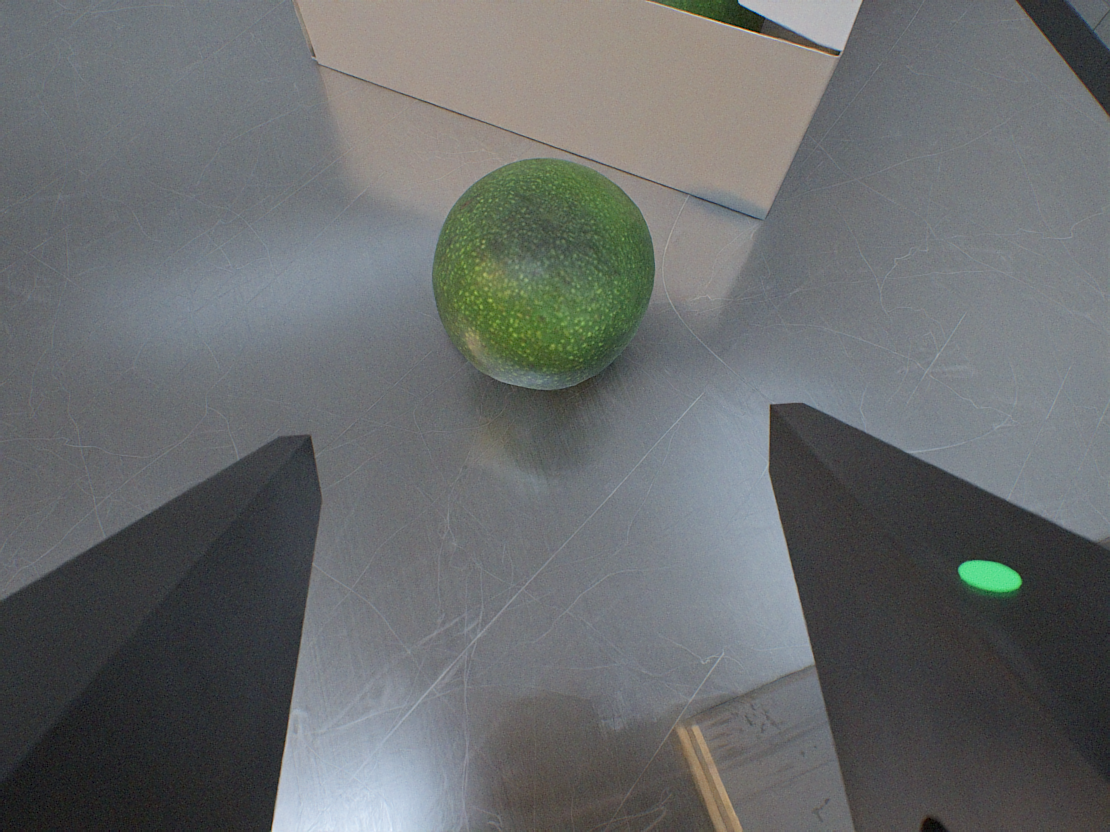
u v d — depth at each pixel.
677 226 0.275
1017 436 0.243
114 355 0.249
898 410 0.246
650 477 0.235
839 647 0.086
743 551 0.226
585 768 0.201
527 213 0.178
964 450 0.241
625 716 0.207
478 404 0.244
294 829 0.194
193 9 0.316
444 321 0.197
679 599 0.220
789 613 0.219
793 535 0.102
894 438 0.242
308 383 0.246
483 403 0.244
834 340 0.256
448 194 0.279
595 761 0.202
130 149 0.285
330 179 0.281
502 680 0.210
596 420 0.243
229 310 0.257
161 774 0.067
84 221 0.271
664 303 0.261
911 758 0.069
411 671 0.211
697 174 0.269
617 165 0.283
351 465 0.235
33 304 0.257
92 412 0.241
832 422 0.100
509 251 0.175
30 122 0.290
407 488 0.232
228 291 0.260
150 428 0.239
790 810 0.187
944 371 0.252
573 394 0.246
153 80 0.300
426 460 0.236
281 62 0.305
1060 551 0.066
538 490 0.233
